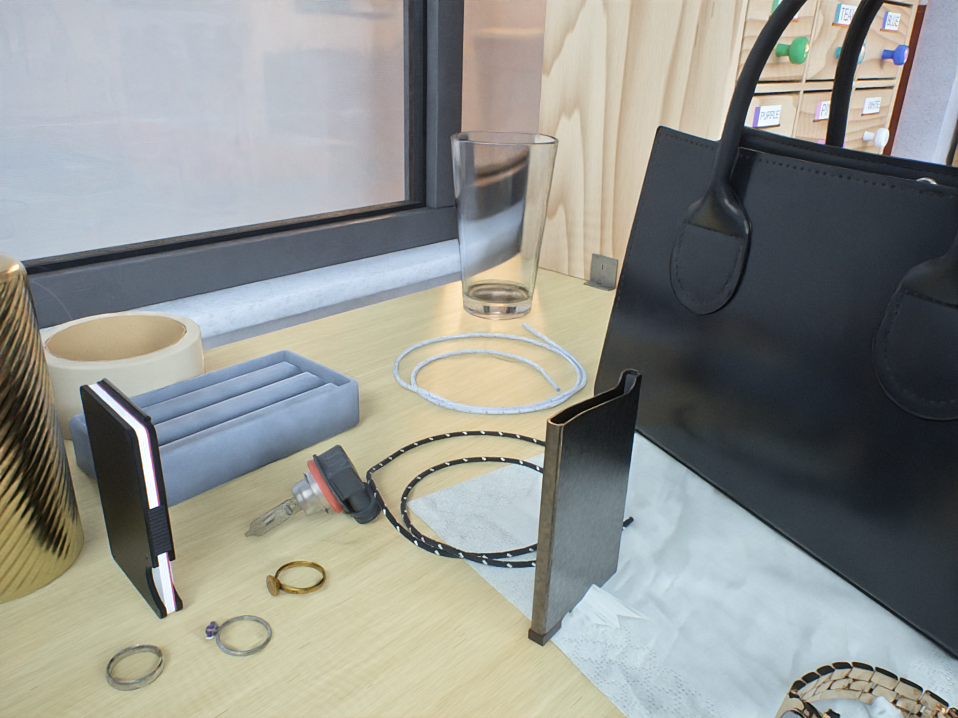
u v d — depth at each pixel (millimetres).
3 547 301
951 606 288
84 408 307
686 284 403
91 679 274
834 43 743
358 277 777
